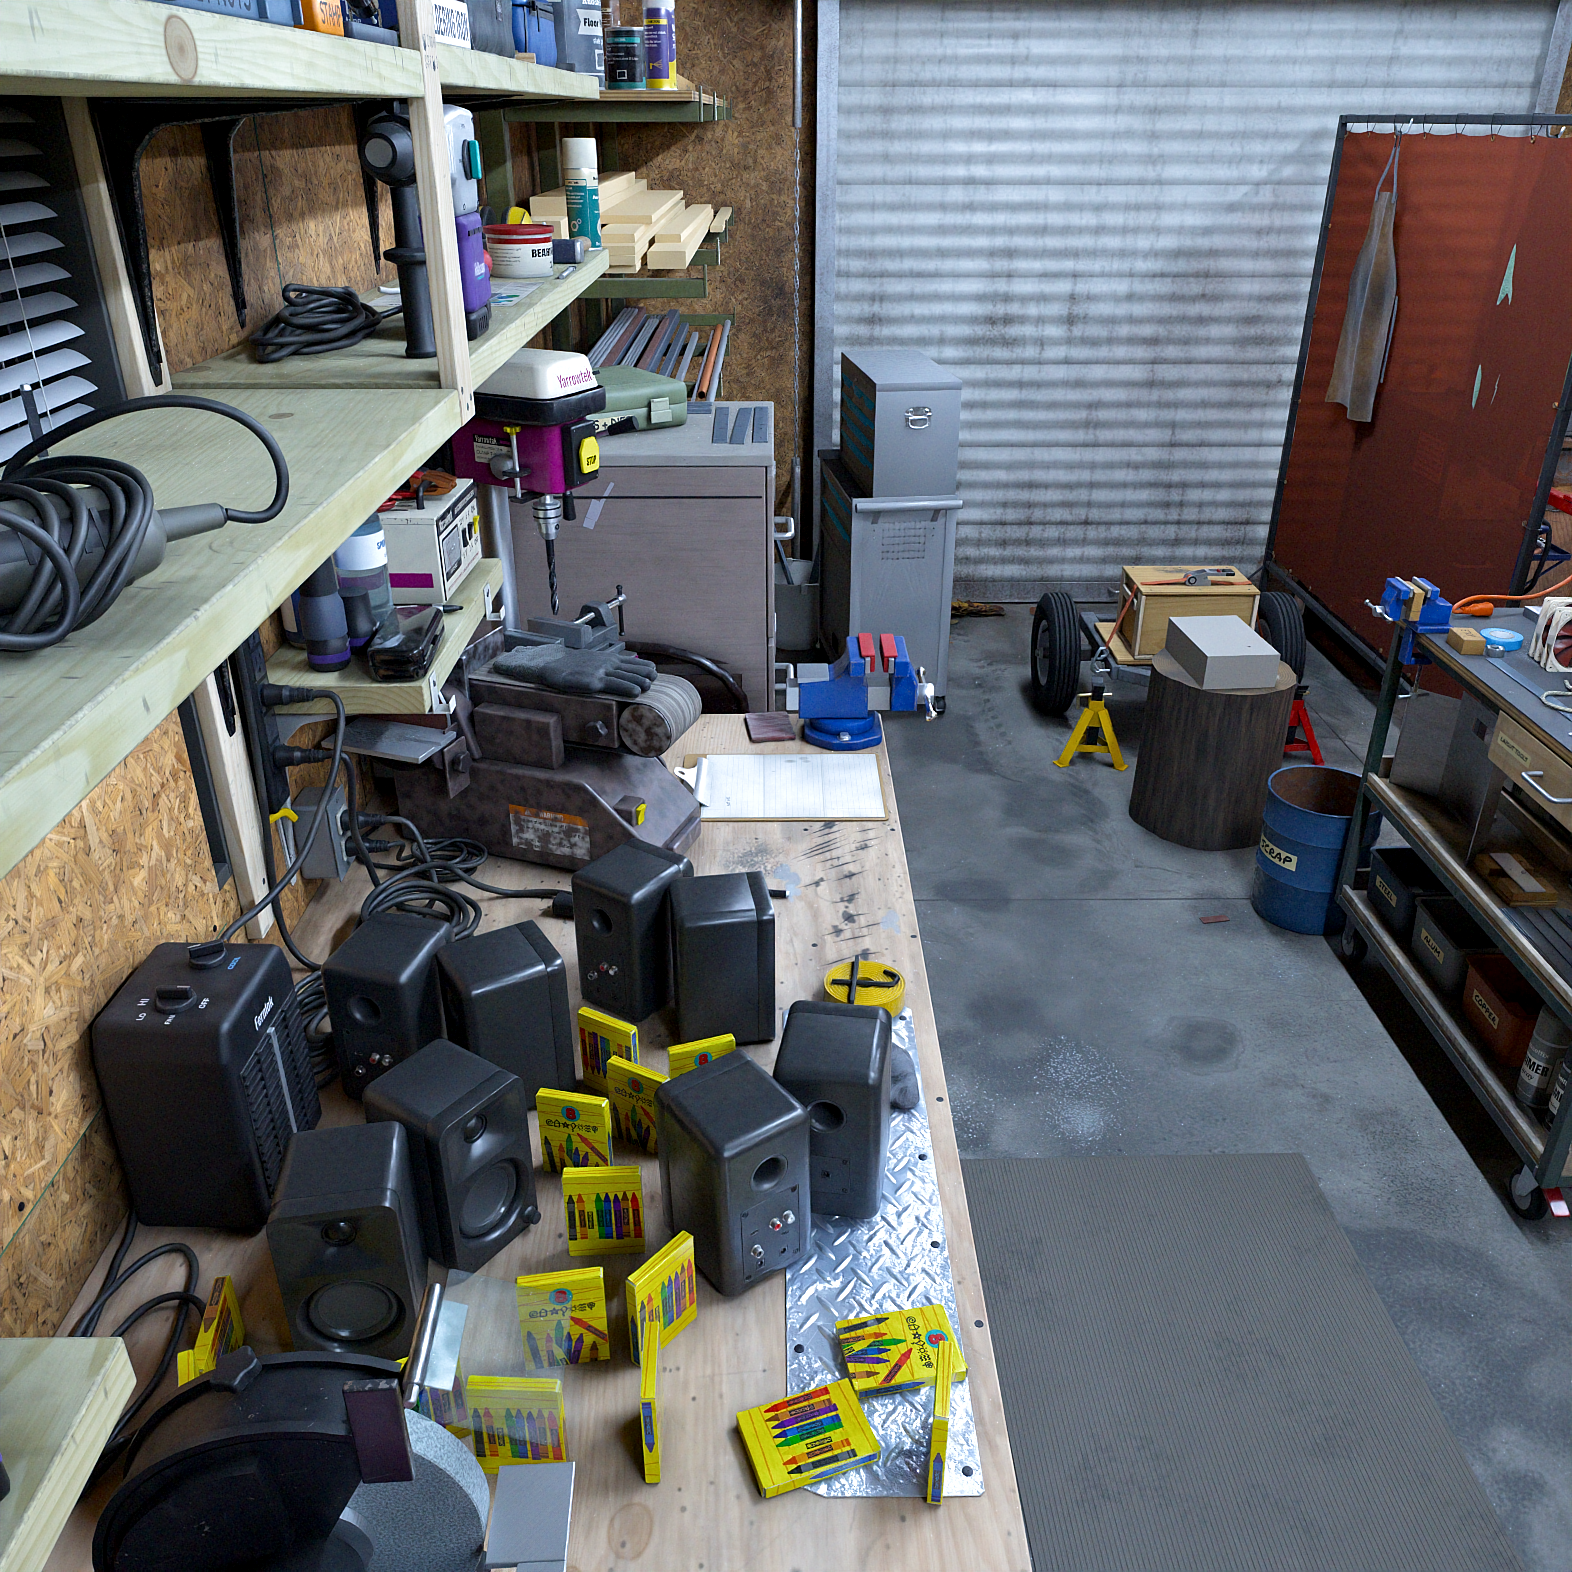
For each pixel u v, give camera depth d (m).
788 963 1.625
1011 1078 2.751
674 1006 1.546
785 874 1.815
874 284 4.905
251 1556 0.772
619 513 2.242
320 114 1.805
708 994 1.435
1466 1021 2.641
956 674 4.743
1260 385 5.085
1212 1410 2.043
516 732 1.759
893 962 1.627
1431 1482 1.934
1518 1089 2.428
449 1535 0.826
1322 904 3.185
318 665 1.563
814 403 5.048
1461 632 2.580
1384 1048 2.841
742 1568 0.948
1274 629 4.233
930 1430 1.046
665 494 2.228
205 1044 1.138
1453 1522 1.879
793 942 1.666
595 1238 1.199
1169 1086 2.729
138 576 0.710
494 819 1.812
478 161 1.494
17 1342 0.725
